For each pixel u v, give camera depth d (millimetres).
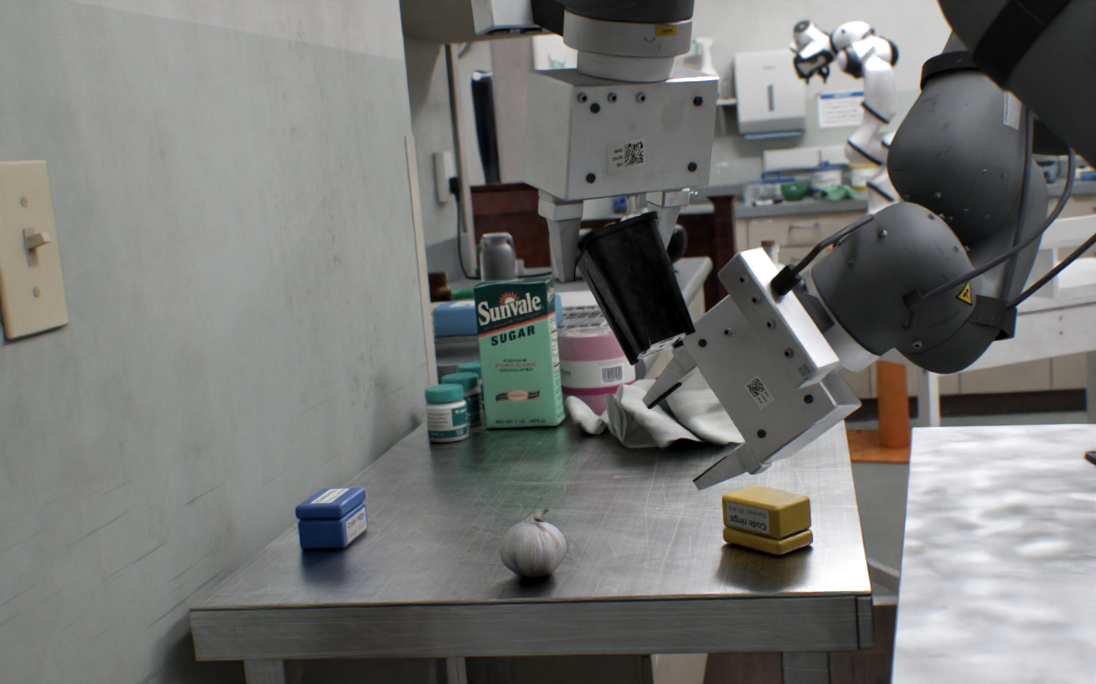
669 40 765
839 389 898
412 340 1715
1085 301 3091
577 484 1288
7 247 843
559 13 830
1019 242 870
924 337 866
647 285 812
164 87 1078
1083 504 1083
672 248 2822
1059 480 1159
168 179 1076
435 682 1733
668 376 959
